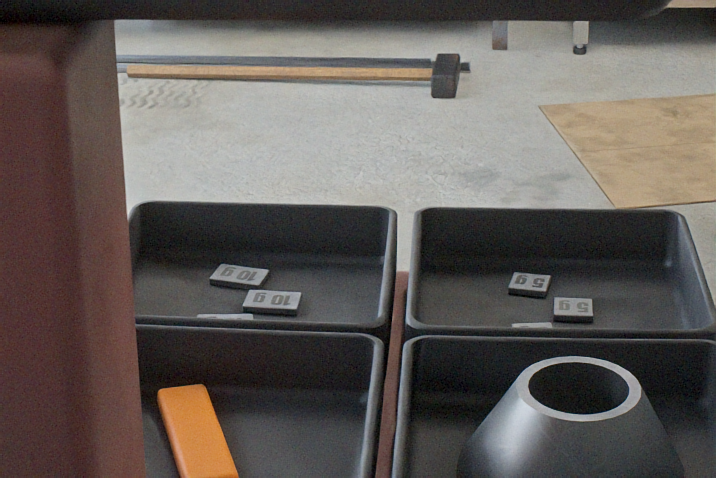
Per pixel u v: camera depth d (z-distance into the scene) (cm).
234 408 61.0
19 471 36.0
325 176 299.5
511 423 51.6
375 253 73.3
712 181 279.7
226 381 62.1
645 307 66.3
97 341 35.7
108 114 36.8
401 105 336.9
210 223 74.8
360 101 341.4
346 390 60.9
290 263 74.0
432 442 57.2
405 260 259.4
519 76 350.6
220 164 309.8
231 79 363.1
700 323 61.1
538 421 50.6
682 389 57.6
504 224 71.3
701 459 53.8
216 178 302.5
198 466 55.4
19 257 33.9
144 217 75.3
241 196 292.6
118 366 38.0
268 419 59.9
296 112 337.2
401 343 66.1
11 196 33.5
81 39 34.4
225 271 72.8
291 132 325.1
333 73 352.7
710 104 320.9
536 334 59.2
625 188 280.3
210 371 62.1
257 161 310.0
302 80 358.8
